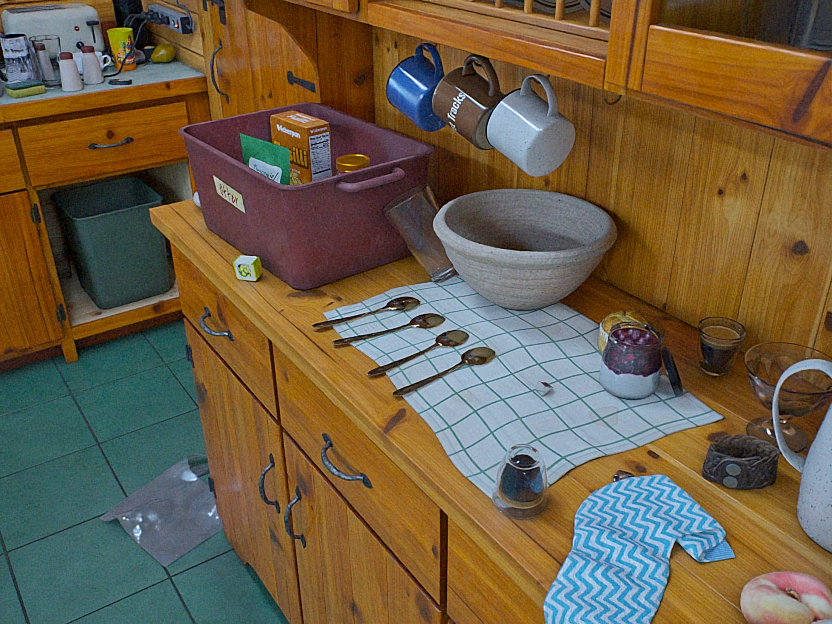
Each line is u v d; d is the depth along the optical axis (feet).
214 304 4.993
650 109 3.878
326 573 4.640
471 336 3.976
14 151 8.034
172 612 6.224
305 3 4.337
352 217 4.361
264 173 4.718
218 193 4.773
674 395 3.525
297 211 4.132
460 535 3.115
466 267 3.937
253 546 5.897
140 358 9.379
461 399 3.518
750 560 2.709
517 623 2.935
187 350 5.854
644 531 2.805
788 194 3.403
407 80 3.897
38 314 8.817
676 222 3.939
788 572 2.487
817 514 2.712
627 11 2.502
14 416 8.431
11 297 8.584
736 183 3.597
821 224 3.318
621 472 3.098
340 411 3.775
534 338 3.950
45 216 10.393
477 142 3.619
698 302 3.965
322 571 4.692
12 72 8.210
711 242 3.800
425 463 3.155
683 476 3.075
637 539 2.783
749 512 2.904
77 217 9.808
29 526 7.041
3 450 7.949
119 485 7.494
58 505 7.264
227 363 5.122
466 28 3.277
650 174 3.990
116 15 9.429
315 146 4.956
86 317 9.388
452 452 3.204
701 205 3.788
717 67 2.296
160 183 10.446
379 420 3.398
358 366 3.759
